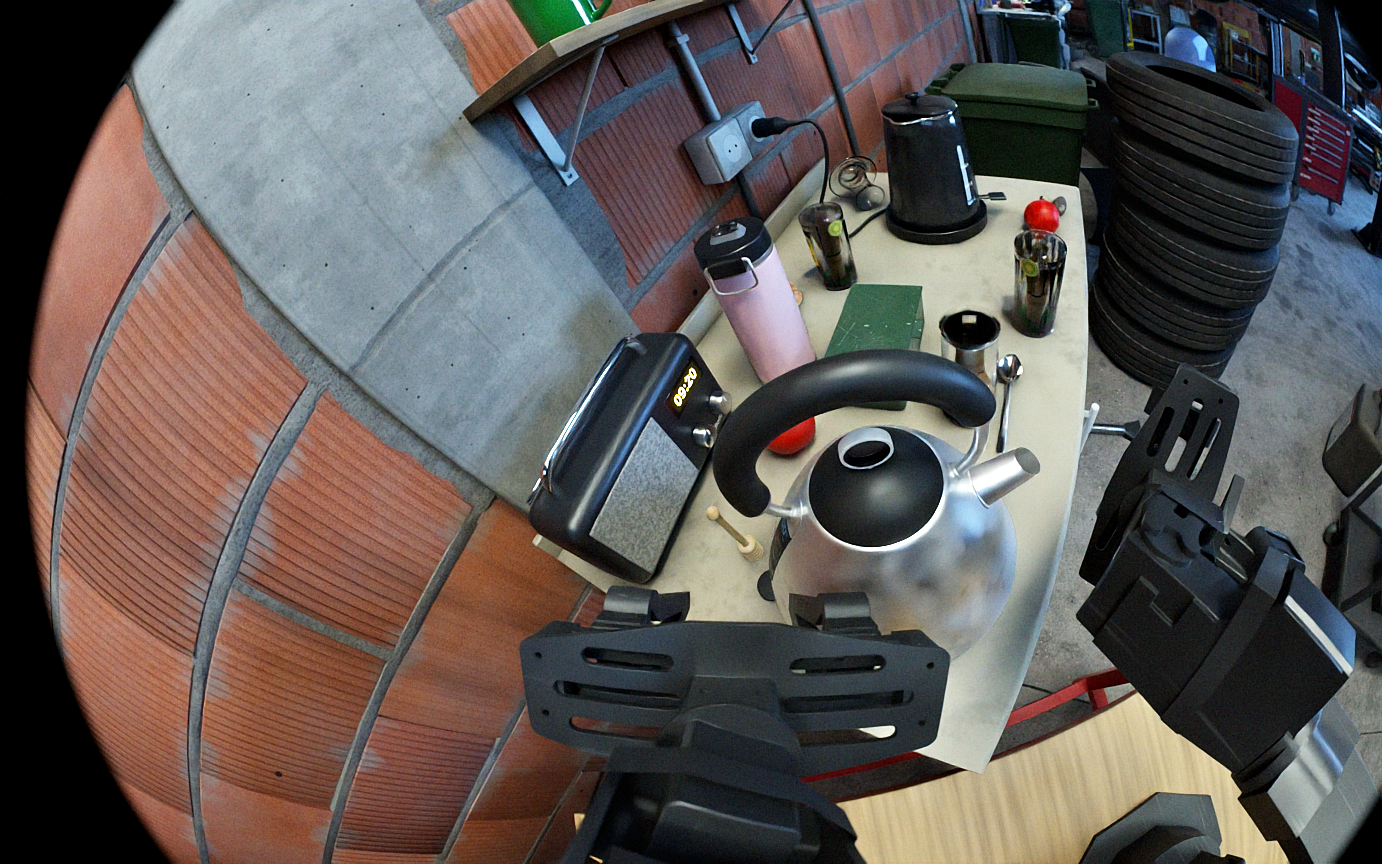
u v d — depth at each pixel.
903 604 0.274
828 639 0.136
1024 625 0.335
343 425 0.332
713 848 0.066
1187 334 0.957
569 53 0.251
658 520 0.469
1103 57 3.460
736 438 0.224
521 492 0.519
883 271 0.660
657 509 0.465
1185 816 0.187
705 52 0.578
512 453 0.498
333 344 0.294
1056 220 0.554
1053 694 0.791
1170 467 1.051
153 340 0.123
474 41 0.303
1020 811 0.297
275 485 0.271
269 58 0.114
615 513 0.411
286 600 0.280
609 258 0.570
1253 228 0.562
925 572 0.265
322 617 0.319
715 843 0.067
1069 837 0.253
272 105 0.148
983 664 0.331
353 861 0.265
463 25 0.281
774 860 0.066
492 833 0.526
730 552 0.484
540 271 0.472
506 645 0.550
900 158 0.578
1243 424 0.968
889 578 0.267
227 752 0.154
